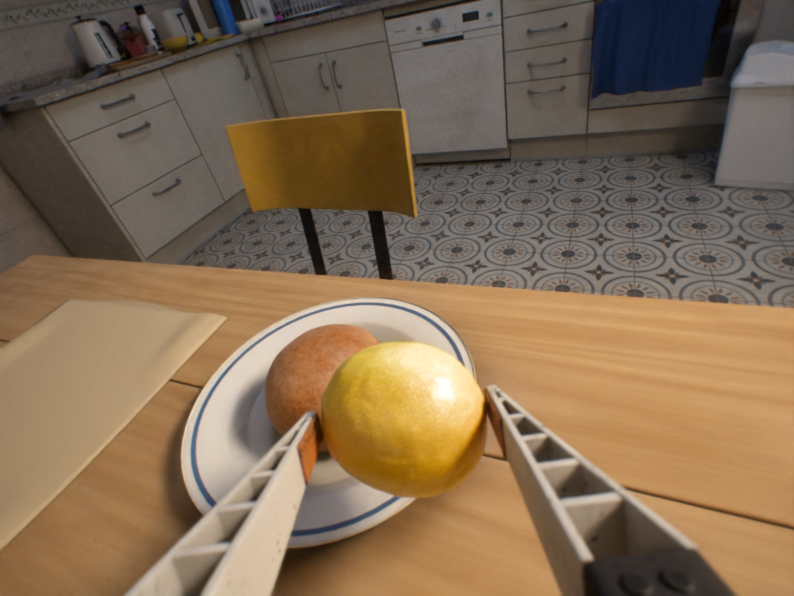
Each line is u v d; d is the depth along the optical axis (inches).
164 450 11.68
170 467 11.18
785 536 7.31
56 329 18.16
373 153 27.91
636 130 83.69
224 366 12.90
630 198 73.53
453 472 5.75
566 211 74.48
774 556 7.13
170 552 3.79
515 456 4.92
